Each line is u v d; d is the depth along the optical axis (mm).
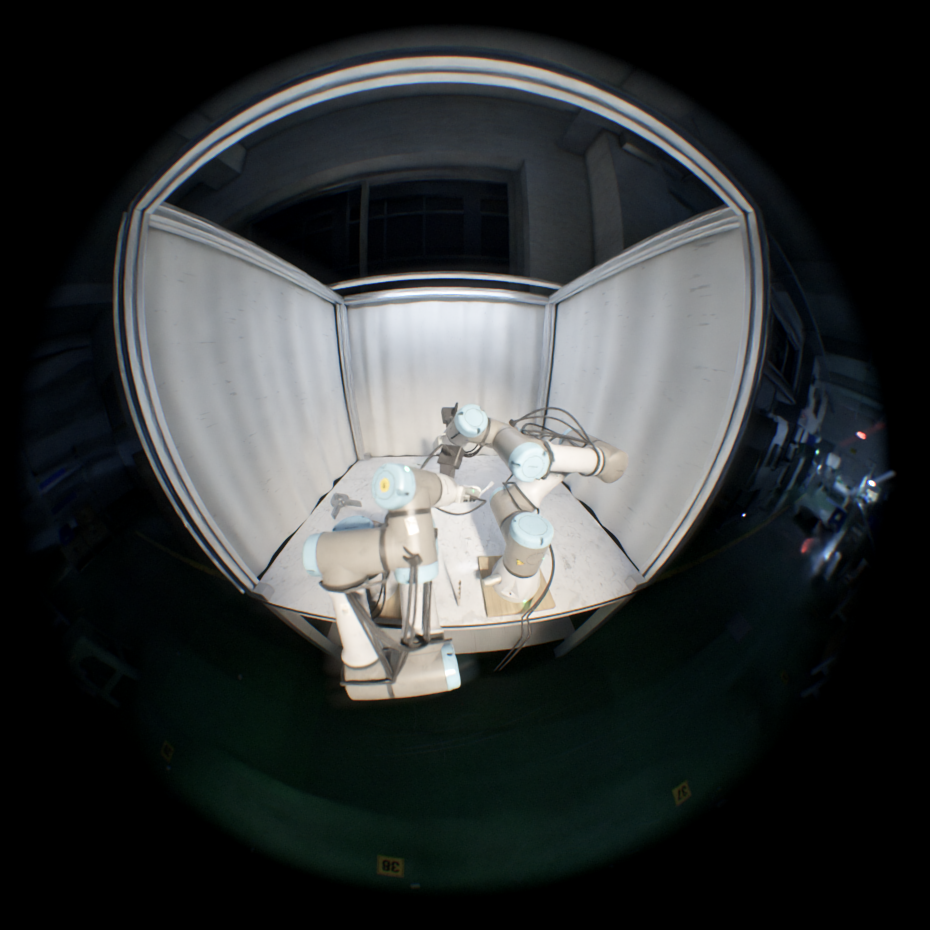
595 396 685
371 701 562
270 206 570
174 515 1194
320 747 329
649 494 453
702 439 286
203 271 189
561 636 665
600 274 458
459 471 1057
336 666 680
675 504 358
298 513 643
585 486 759
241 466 419
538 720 479
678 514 346
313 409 775
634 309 414
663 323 333
